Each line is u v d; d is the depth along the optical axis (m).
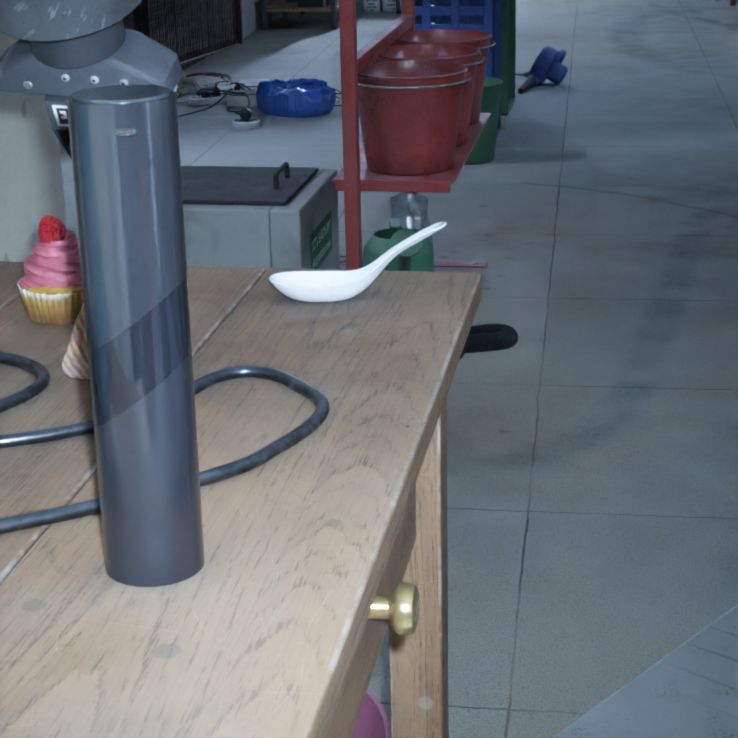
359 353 1.125
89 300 0.747
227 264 3.575
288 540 0.834
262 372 1.073
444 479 1.335
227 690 0.690
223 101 6.694
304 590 0.779
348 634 0.742
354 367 1.096
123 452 0.763
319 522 0.854
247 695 0.686
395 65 3.455
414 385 1.058
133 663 0.714
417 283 1.292
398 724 1.391
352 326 1.186
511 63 6.552
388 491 0.892
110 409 0.758
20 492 0.903
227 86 6.850
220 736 0.655
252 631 0.740
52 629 0.747
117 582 0.792
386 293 1.267
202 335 1.174
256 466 0.924
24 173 1.799
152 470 0.765
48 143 1.868
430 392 1.045
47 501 0.890
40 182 1.848
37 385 1.053
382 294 1.264
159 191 0.727
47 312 1.202
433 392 1.045
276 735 0.655
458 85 3.294
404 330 1.173
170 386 0.757
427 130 3.285
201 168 3.908
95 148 0.716
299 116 6.335
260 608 0.762
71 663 0.716
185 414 0.769
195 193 3.643
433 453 1.302
